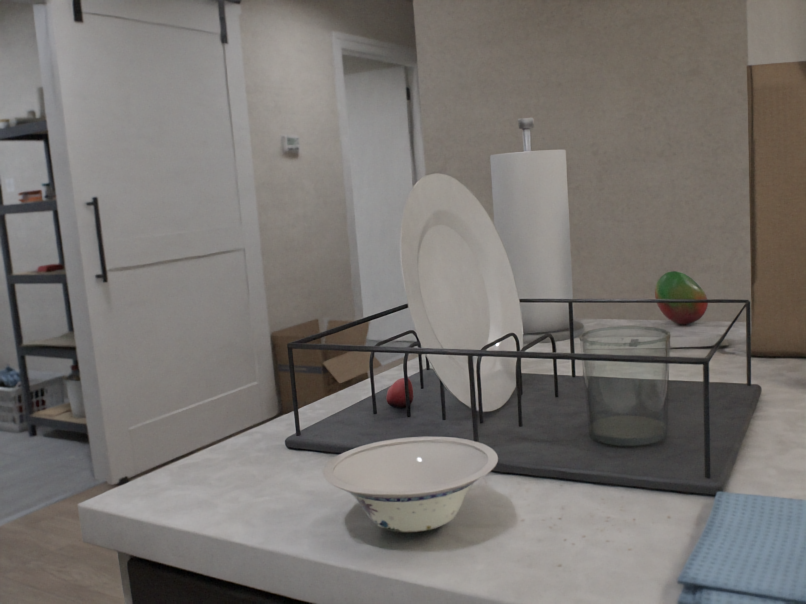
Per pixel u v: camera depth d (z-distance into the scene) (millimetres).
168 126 3635
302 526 618
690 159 2460
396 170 5894
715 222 2452
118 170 3401
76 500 3263
